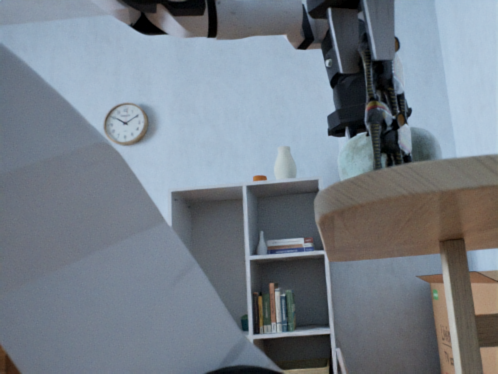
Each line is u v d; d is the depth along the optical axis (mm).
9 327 231
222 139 2628
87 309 251
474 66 2128
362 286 2419
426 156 478
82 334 247
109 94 2724
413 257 2435
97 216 256
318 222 347
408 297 2395
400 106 424
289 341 2357
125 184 262
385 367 2332
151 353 263
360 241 539
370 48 370
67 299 247
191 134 2644
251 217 2292
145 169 2617
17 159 226
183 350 273
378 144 355
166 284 276
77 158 243
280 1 619
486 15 1929
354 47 417
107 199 257
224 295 2423
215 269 2453
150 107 2693
